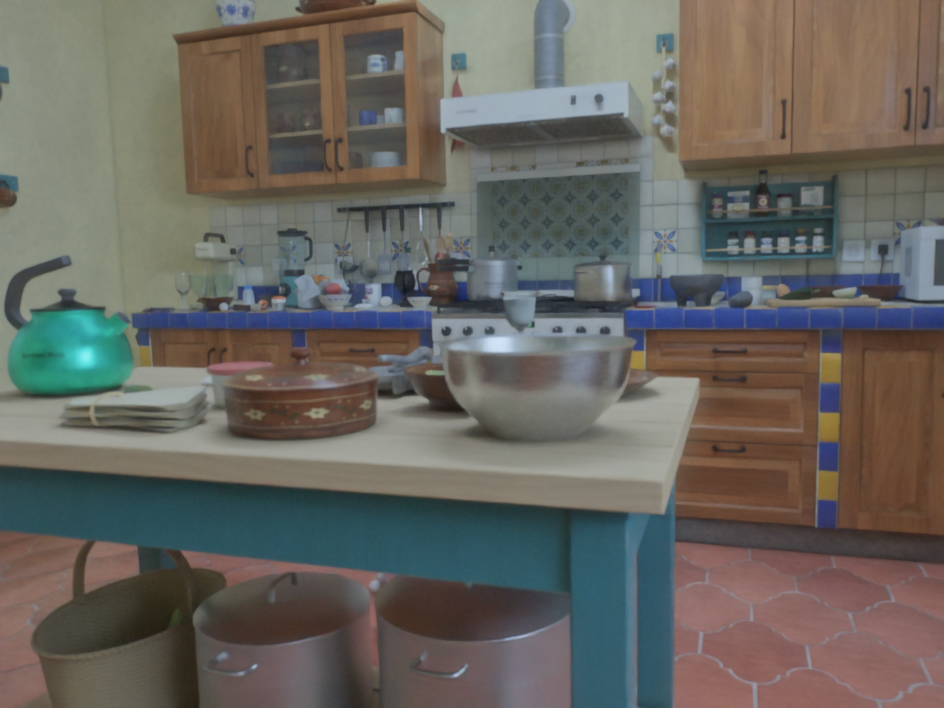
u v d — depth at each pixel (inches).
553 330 116.09
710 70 117.05
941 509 104.57
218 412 48.11
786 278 128.55
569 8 135.01
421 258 148.75
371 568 37.20
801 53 112.86
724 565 108.54
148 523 41.23
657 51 130.70
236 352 137.85
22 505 43.99
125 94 166.63
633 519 34.17
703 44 117.06
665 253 134.42
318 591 54.72
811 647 84.51
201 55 144.89
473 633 43.78
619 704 33.57
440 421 43.49
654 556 56.50
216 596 55.07
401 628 45.09
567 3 135.03
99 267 166.13
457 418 44.26
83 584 60.62
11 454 41.19
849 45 110.84
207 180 147.29
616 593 33.07
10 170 145.56
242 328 135.20
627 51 132.95
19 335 55.85
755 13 114.25
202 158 147.13
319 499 37.71
